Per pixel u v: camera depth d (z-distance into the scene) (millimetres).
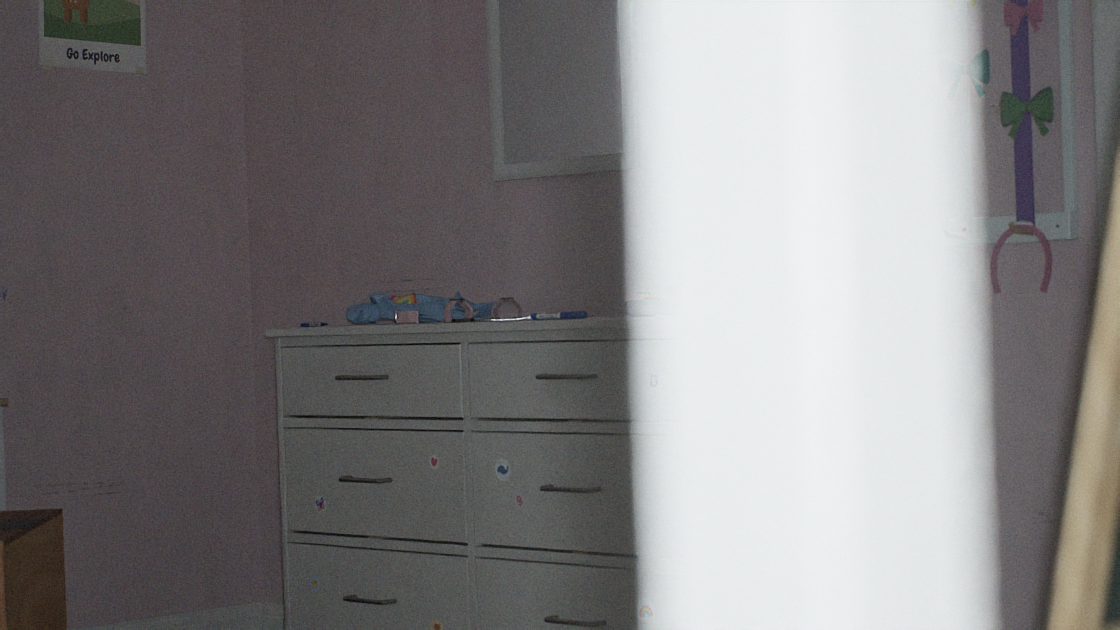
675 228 486
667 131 486
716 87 476
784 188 464
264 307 5646
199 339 5567
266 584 5671
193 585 5538
